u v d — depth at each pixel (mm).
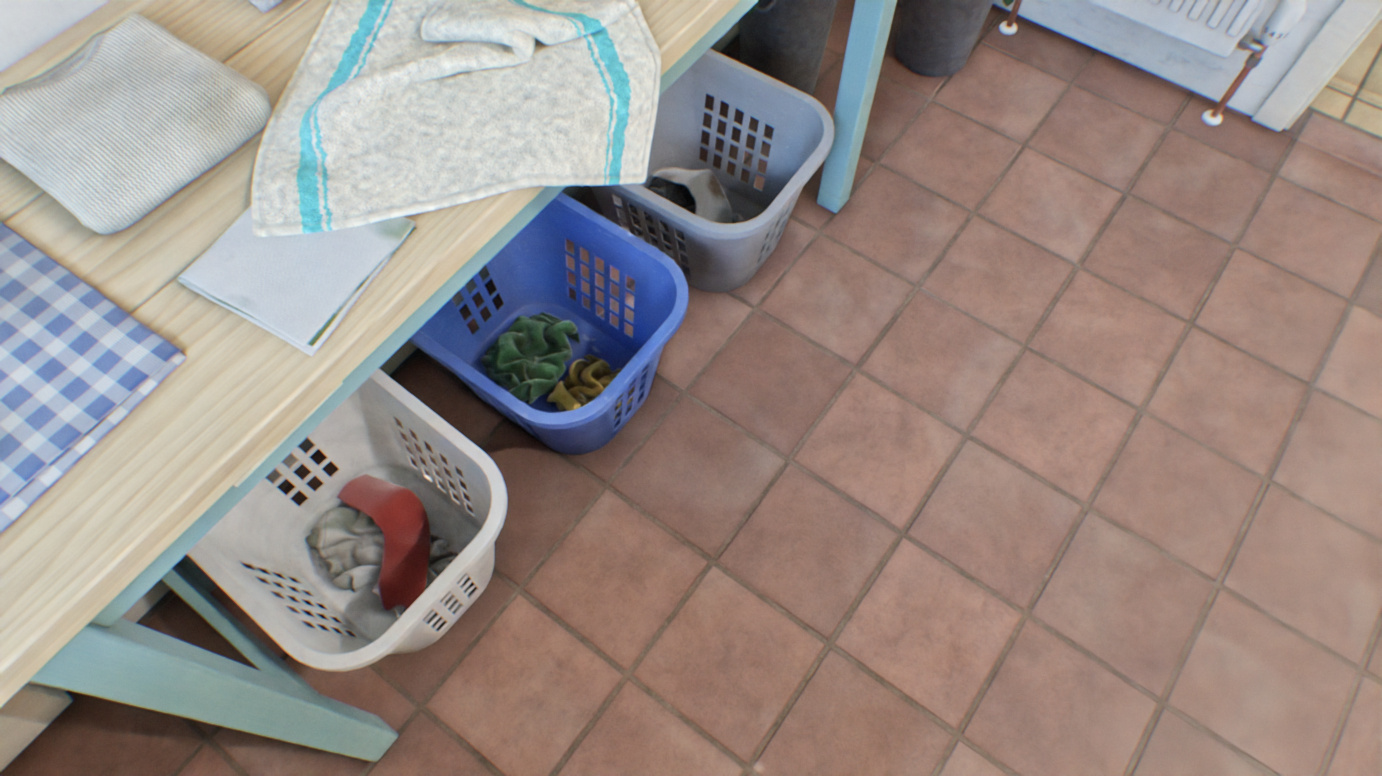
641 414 1519
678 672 1316
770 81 1512
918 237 1688
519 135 740
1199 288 1624
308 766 1263
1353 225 1687
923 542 1405
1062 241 1679
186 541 673
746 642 1335
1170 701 1287
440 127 745
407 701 1302
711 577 1383
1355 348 1560
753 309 1619
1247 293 1618
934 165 1773
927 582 1375
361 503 1382
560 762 1262
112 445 615
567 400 1462
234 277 674
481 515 1354
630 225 1568
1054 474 1456
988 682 1305
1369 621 1337
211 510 677
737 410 1520
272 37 807
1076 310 1606
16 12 781
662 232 1509
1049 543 1401
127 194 682
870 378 1548
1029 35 1944
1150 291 1623
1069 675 1306
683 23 807
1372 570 1373
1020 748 1260
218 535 1227
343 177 717
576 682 1312
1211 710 1280
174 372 642
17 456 604
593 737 1275
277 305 661
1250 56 1677
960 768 1249
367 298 670
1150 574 1375
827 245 1683
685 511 1436
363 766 1262
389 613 1360
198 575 1333
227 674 812
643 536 1417
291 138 740
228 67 740
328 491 1440
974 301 1618
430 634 1273
